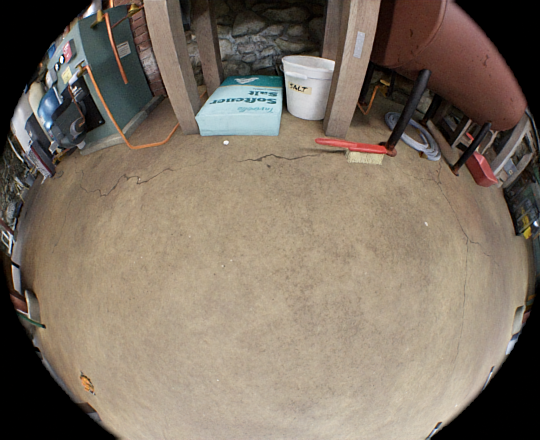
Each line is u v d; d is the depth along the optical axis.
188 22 0.371
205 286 0.360
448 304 0.286
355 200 0.473
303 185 0.498
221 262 0.390
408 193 0.489
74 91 0.213
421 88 0.310
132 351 0.244
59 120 0.261
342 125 0.560
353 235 0.421
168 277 0.365
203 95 0.837
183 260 0.389
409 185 0.507
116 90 0.510
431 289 0.325
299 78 0.486
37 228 0.383
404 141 0.633
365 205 0.465
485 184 0.509
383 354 0.259
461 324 0.231
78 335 0.197
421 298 0.318
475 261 0.333
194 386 0.226
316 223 0.439
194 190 0.493
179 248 0.404
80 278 0.318
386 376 0.221
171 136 0.646
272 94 0.613
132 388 0.169
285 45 0.689
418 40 0.165
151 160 0.575
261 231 0.429
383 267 0.374
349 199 0.475
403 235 0.415
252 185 0.499
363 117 0.720
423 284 0.337
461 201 0.477
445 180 0.534
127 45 0.393
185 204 0.469
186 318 0.318
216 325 0.316
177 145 0.609
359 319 0.316
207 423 0.158
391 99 0.903
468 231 0.402
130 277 0.354
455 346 0.194
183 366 0.253
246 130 0.596
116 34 0.256
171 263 0.383
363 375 0.237
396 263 0.376
